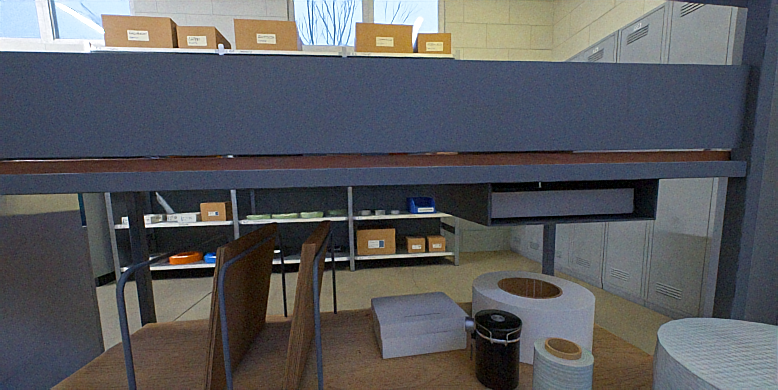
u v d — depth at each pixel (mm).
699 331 569
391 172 607
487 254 3128
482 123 630
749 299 1475
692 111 678
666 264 1621
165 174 562
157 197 2866
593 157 692
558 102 642
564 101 643
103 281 2427
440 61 606
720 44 1351
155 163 595
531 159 677
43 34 2635
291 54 2378
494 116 631
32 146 546
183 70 558
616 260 1931
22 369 931
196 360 967
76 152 555
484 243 3277
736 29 1299
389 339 945
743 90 685
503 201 871
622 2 2294
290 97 584
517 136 641
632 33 1766
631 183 946
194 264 2493
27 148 546
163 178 563
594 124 657
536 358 536
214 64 562
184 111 566
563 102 643
